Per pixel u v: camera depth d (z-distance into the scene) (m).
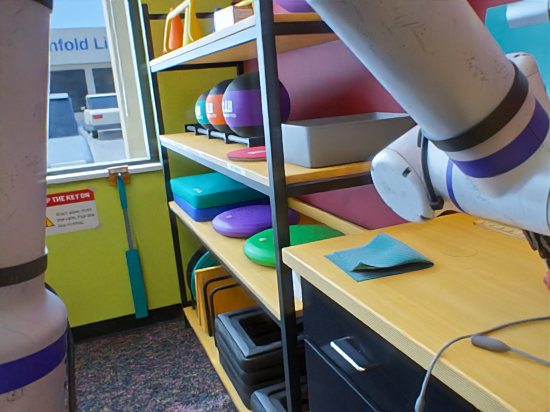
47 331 0.414
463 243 0.974
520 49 0.973
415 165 0.540
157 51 2.422
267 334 2.074
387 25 0.349
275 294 1.294
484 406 0.534
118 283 2.596
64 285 2.497
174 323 2.727
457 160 0.443
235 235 1.769
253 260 1.496
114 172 2.449
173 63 1.835
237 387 1.824
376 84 1.470
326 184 1.121
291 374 1.193
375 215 1.598
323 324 0.973
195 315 2.530
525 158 0.420
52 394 0.432
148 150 2.588
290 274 1.132
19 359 0.391
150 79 2.343
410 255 0.864
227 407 1.977
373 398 0.832
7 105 0.367
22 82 0.374
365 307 0.743
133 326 2.672
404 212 0.597
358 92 1.568
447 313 0.699
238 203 2.087
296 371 1.196
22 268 0.400
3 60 0.359
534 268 0.829
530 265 0.843
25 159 0.388
